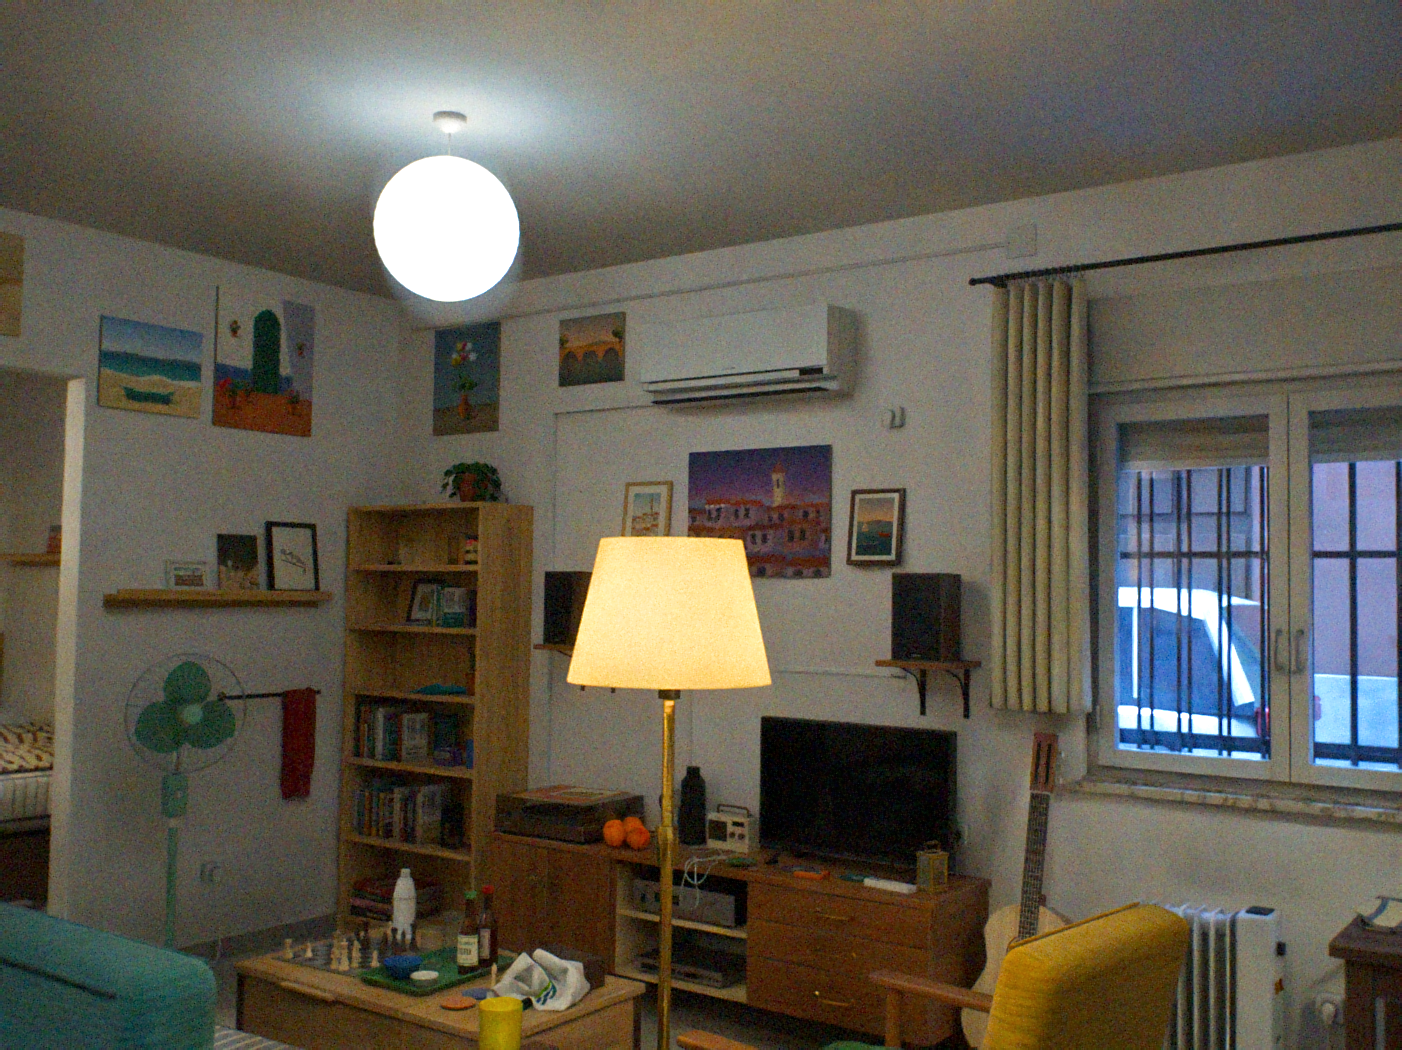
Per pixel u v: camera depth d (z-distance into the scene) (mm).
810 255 4826
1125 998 2403
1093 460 4241
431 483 5900
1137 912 2535
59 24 3117
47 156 4085
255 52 3263
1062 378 4064
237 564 5354
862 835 4373
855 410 4688
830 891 4173
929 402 4525
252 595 5309
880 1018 4054
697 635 2241
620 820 4942
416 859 5812
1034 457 4112
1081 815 4157
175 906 4876
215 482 5302
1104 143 3823
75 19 3088
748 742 4878
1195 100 3483
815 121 3681
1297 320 3843
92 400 4894
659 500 5143
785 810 4559
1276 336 3873
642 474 5221
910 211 4530
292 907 5564
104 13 3053
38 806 6097
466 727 5677
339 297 5810
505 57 3270
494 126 3759
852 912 4126
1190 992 3807
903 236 4612
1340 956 2135
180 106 3640
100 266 4927
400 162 4091
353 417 5861
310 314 5661
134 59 3318
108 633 4930
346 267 5447
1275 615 3878
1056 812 4204
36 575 7758
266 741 5474
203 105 3629
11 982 2124
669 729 2375
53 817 4857
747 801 4869
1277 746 3858
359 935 3877
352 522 5760
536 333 5581
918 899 4009
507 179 4244
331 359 5770
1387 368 3723
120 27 3128
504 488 5644
